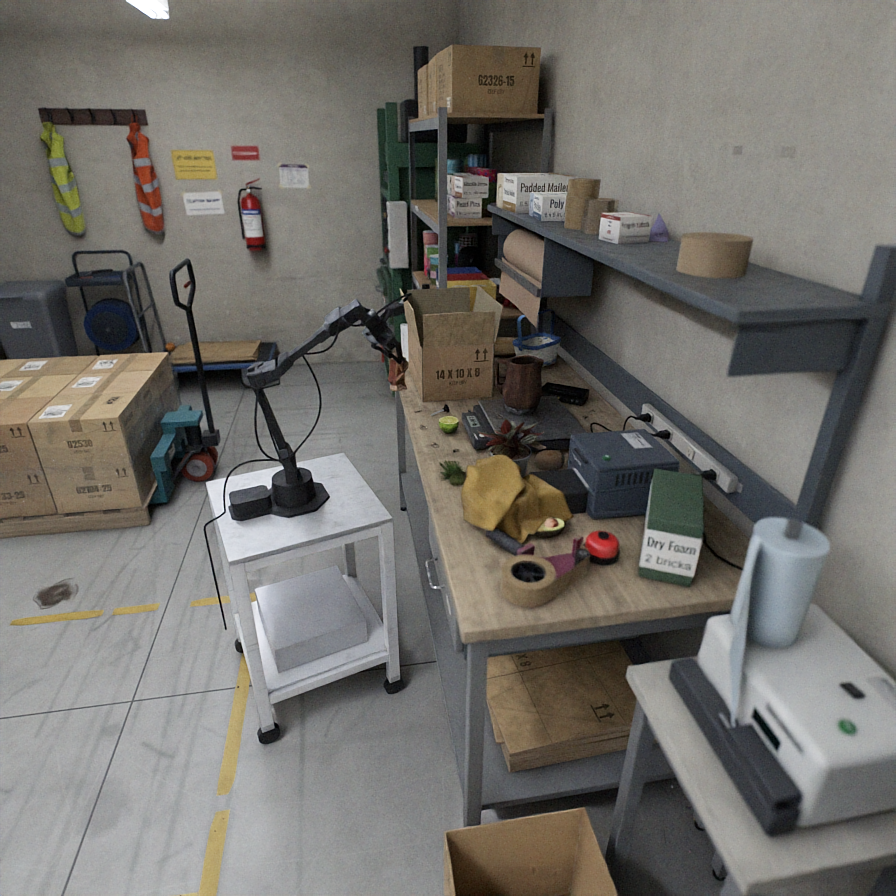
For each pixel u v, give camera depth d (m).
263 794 1.832
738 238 1.254
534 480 1.608
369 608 2.244
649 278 1.291
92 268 4.724
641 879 1.627
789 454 1.366
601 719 1.673
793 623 1.049
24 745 1.975
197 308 4.990
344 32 4.332
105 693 2.162
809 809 0.926
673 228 1.774
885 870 1.065
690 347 1.731
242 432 4.090
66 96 4.218
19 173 4.368
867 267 1.126
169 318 4.987
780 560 1.002
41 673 2.241
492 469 1.536
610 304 2.236
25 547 2.929
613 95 2.089
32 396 3.058
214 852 1.682
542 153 2.691
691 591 1.317
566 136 2.540
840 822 0.971
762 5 1.347
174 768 1.906
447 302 2.487
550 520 1.484
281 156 4.608
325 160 4.672
